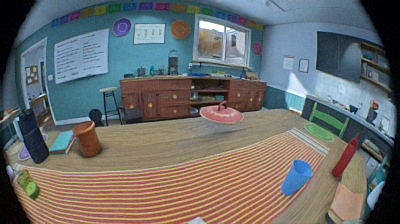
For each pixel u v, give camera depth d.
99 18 1.323
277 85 2.729
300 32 1.683
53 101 1.431
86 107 1.914
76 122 1.880
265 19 2.143
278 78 2.658
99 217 0.152
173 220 0.200
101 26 1.428
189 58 2.403
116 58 1.850
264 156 0.417
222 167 0.370
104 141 0.434
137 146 0.441
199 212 0.225
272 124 0.702
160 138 0.510
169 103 2.152
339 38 0.755
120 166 0.329
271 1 1.277
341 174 0.228
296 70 2.109
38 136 0.187
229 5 1.876
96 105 2.008
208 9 1.908
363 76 0.532
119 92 2.133
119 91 2.125
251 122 0.716
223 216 0.214
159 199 0.248
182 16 1.957
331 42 0.953
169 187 0.288
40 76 1.562
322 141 0.488
